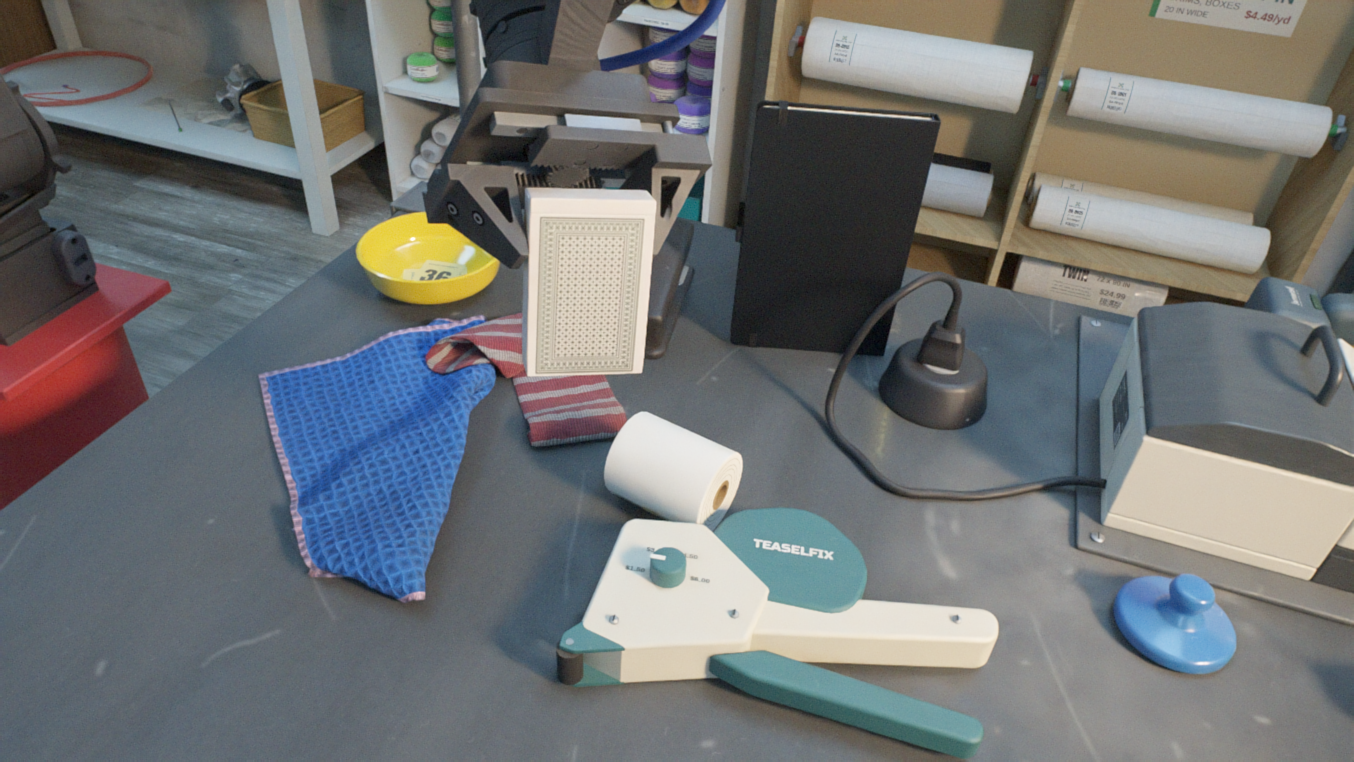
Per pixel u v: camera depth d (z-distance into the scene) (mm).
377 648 527
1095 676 540
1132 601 568
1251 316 654
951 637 519
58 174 2904
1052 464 685
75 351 773
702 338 787
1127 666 546
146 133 2750
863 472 666
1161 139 2294
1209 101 2001
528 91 431
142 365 2181
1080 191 2338
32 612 533
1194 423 567
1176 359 624
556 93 443
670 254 782
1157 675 543
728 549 556
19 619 529
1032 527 632
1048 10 2219
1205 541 609
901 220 703
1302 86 2131
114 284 842
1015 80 2084
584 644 497
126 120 2814
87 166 2957
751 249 724
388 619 543
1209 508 595
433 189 450
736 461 600
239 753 473
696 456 583
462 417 651
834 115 656
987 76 2098
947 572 596
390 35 2557
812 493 646
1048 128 2369
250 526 594
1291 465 560
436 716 496
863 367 767
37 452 811
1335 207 1945
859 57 2168
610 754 484
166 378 2149
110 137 3132
